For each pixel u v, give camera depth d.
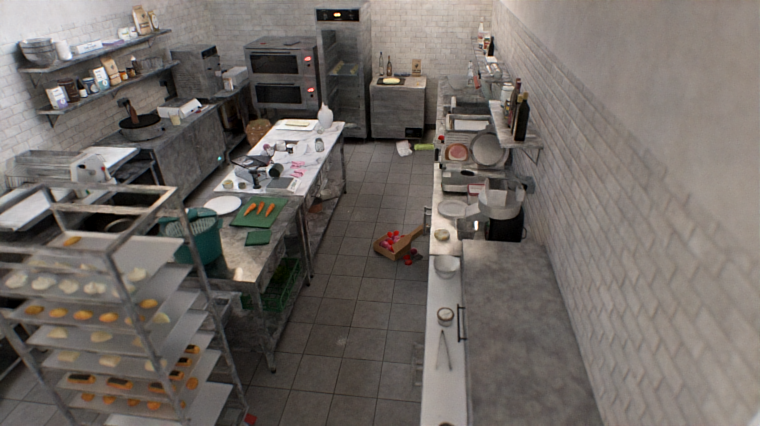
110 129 4.515
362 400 2.811
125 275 1.702
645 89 1.431
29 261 1.769
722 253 1.008
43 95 3.708
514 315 2.069
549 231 2.504
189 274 2.541
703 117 1.109
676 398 1.157
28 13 3.520
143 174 4.360
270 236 2.863
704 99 1.108
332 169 5.716
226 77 5.593
